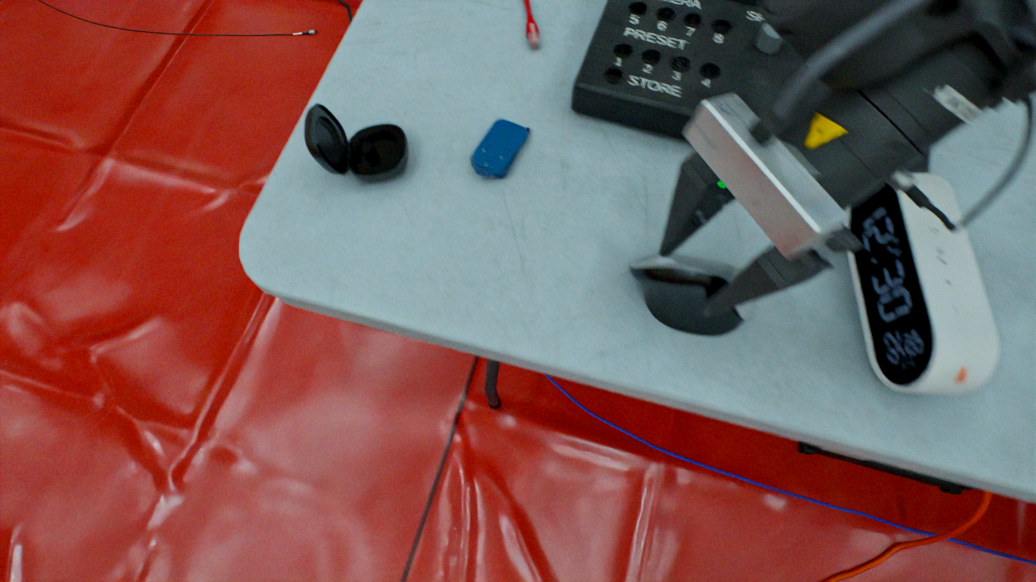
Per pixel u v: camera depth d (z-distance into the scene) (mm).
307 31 1598
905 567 991
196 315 1261
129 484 1117
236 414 1164
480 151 489
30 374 1223
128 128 1496
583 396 1145
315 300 455
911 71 254
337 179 501
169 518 1087
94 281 1310
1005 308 423
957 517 1019
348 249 472
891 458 392
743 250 453
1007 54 225
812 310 430
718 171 274
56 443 1158
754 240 456
